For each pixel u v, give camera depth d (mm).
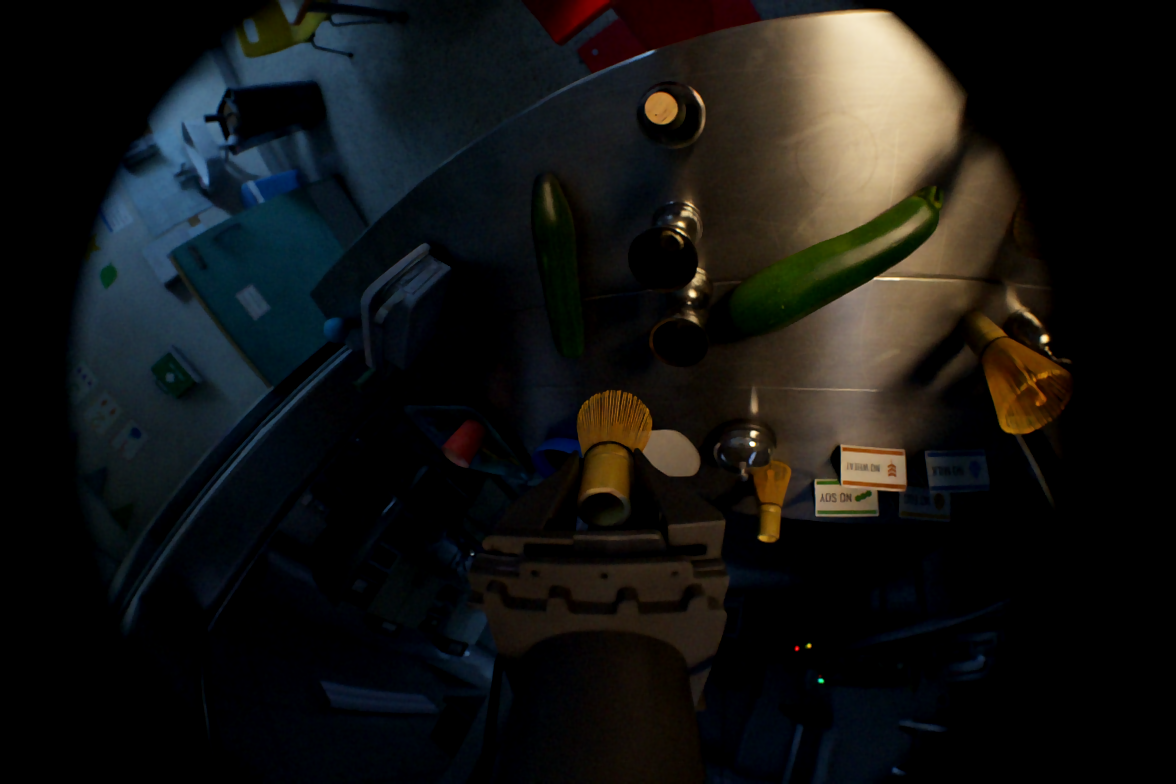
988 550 456
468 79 757
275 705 795
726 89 127
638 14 192
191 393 1088
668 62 127
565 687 56
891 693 966
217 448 915
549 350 387
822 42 76
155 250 740
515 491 3849
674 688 56
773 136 136
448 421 695
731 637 3151
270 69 752
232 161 1027
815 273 157
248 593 1529
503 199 256
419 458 2548
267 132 776
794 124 123
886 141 97
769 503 327
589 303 310
